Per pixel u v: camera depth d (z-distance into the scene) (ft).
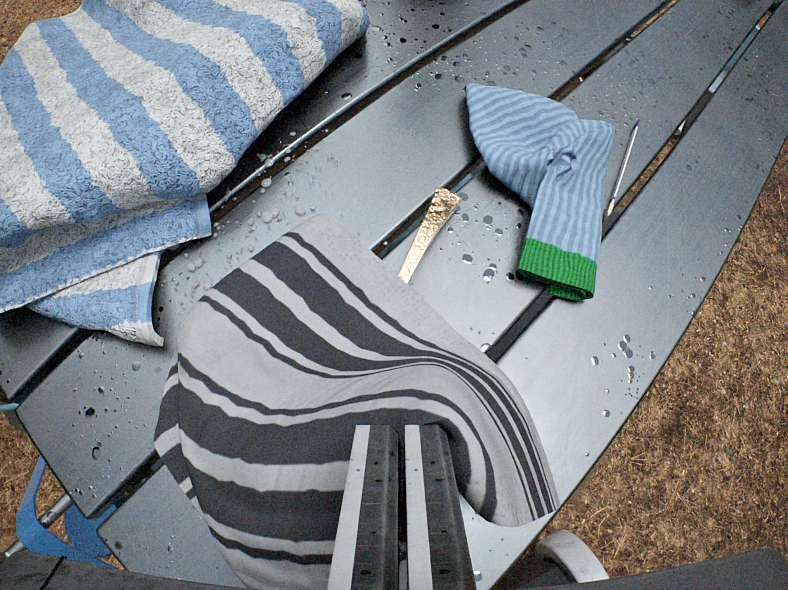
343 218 0.866
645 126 1.017
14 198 0.612
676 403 3.195
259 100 0.780
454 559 0.211
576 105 1.013
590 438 0.772
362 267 0.768
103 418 0.710
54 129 0.695
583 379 0.805
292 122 0.928
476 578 0.684
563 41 1.086
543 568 2.280
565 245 0.833
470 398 0.436
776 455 3.115
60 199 0.643
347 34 0.911
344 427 0.432
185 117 0.726
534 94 0.955
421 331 0.745
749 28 1.246
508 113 0.930
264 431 0.509
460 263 0.856
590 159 0.858
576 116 0.954
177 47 0.773
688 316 0.865
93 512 0.659
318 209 0.868
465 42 1.047
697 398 3.220
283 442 0.475
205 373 0.599
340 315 0.729
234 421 0.539
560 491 0.739
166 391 0.727
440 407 0.375
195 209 0.809
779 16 1.305
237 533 0.475
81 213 0.671
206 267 0.813
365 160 0.911
